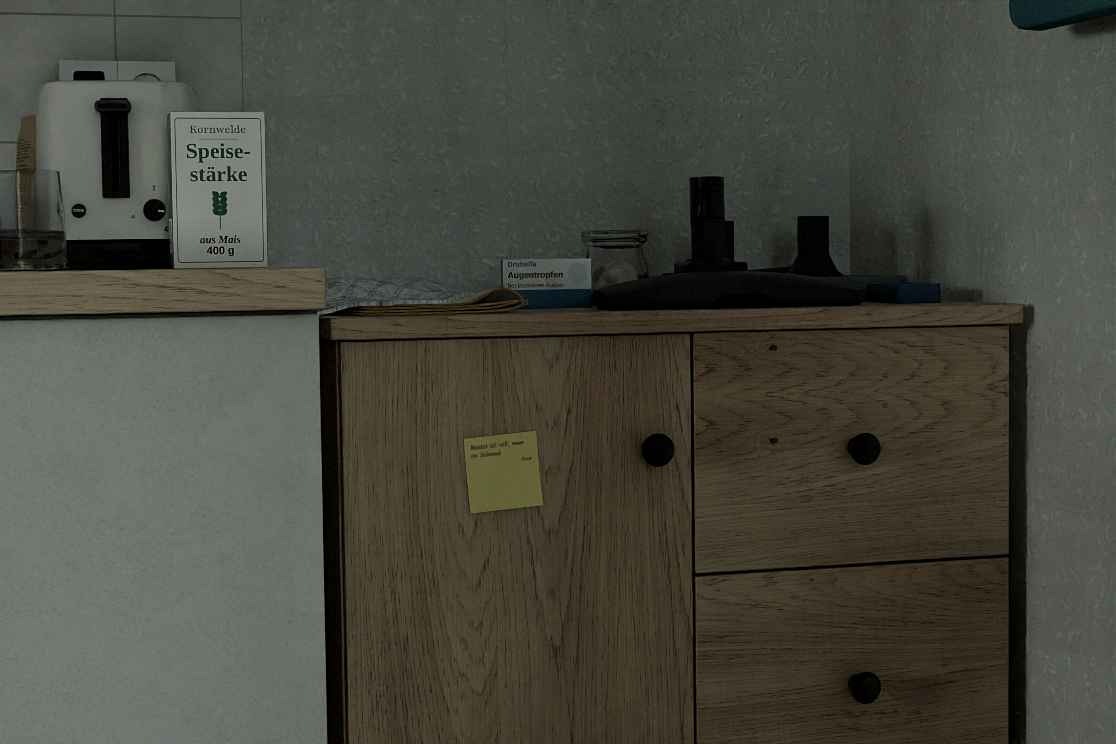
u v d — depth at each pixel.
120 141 1.836
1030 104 2.067
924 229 2.318
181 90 1.868
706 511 1.988
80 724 1.715
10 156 2.222
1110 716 1.948
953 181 2.242
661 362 1.966
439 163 2.370
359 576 1.891
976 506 2.073
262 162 1.767
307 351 1.753
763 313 1.981
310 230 2.330
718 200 2.098
